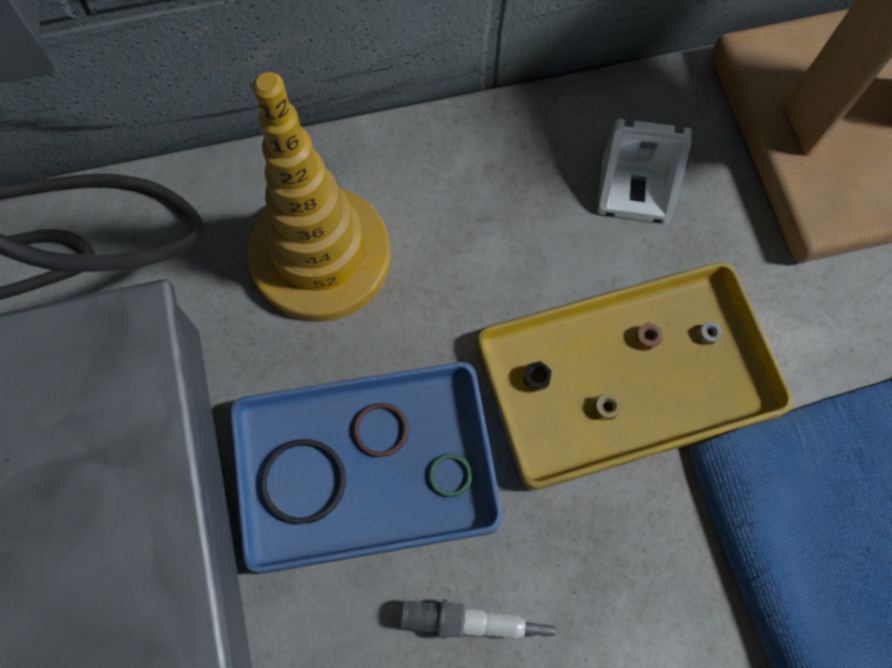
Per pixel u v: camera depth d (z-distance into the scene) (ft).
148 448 1.230
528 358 1.512
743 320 1.531
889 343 1.543
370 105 1.676
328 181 1.346
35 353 1.274
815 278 1.582
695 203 1.629
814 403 1.493
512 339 1.524
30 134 1.510
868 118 1.612
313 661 1.354
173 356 1.276
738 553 1.380
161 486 1.213
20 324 1.288
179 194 1.619
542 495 1.445
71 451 1.227
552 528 1.427
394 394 1.488
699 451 1.443
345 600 1.385
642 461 1.466
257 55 1.458
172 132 1.604
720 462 1.419
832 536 1.413
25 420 1.241
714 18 1.682
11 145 1.526
